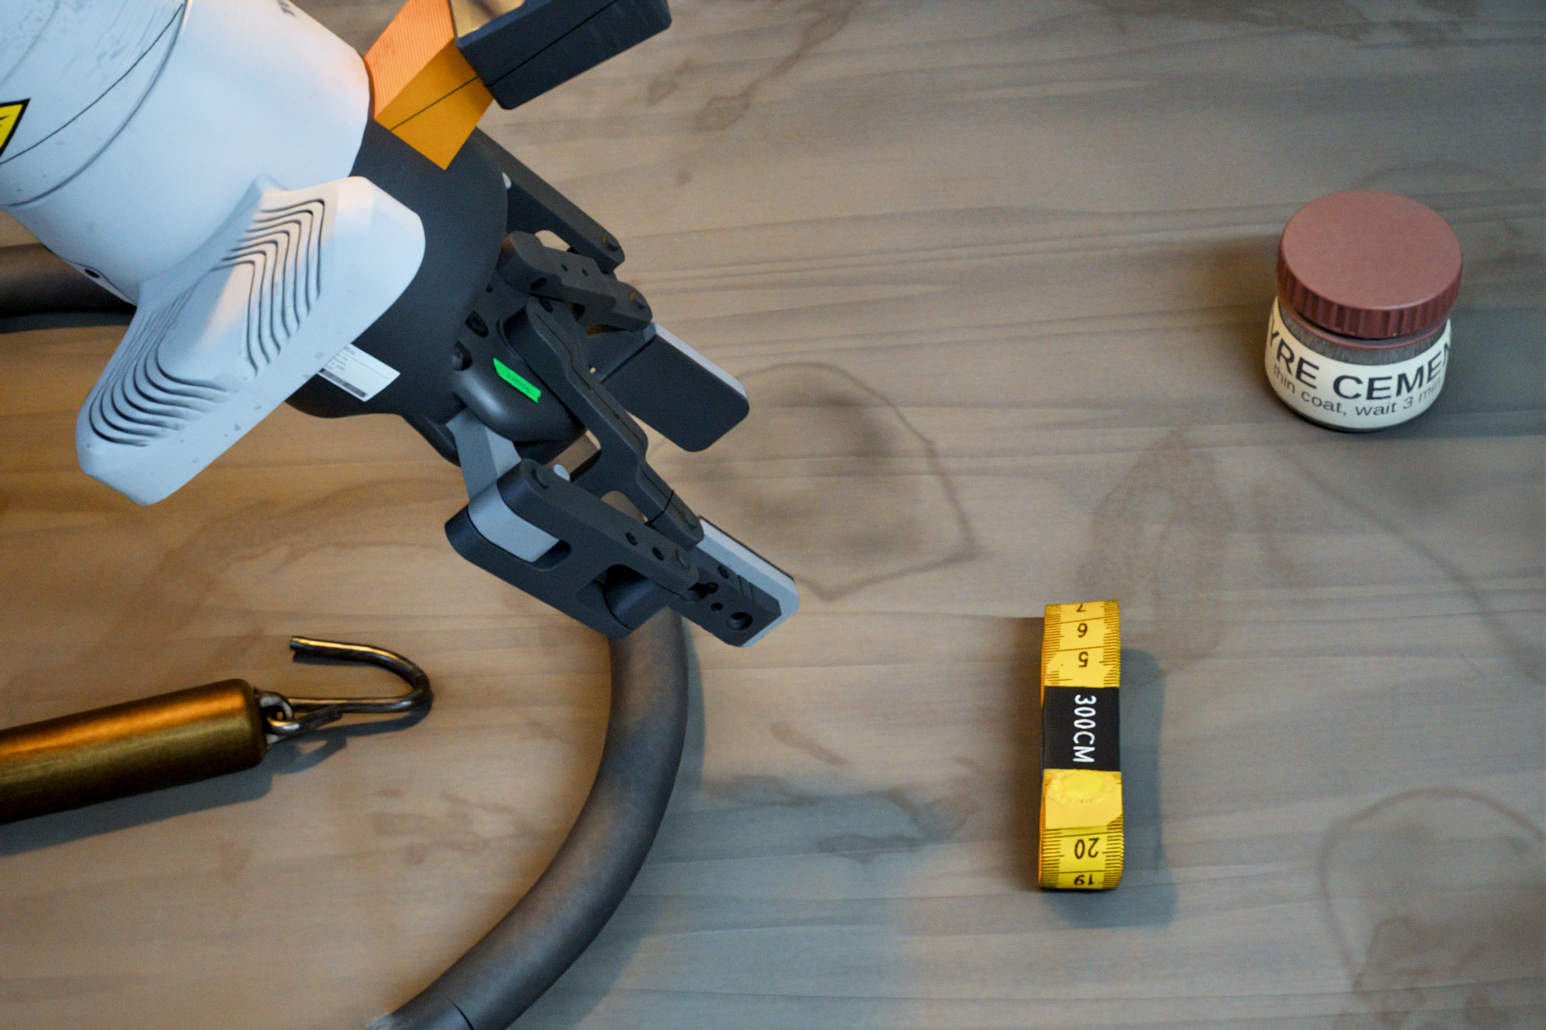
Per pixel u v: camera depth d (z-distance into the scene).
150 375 0.738
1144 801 0.974
